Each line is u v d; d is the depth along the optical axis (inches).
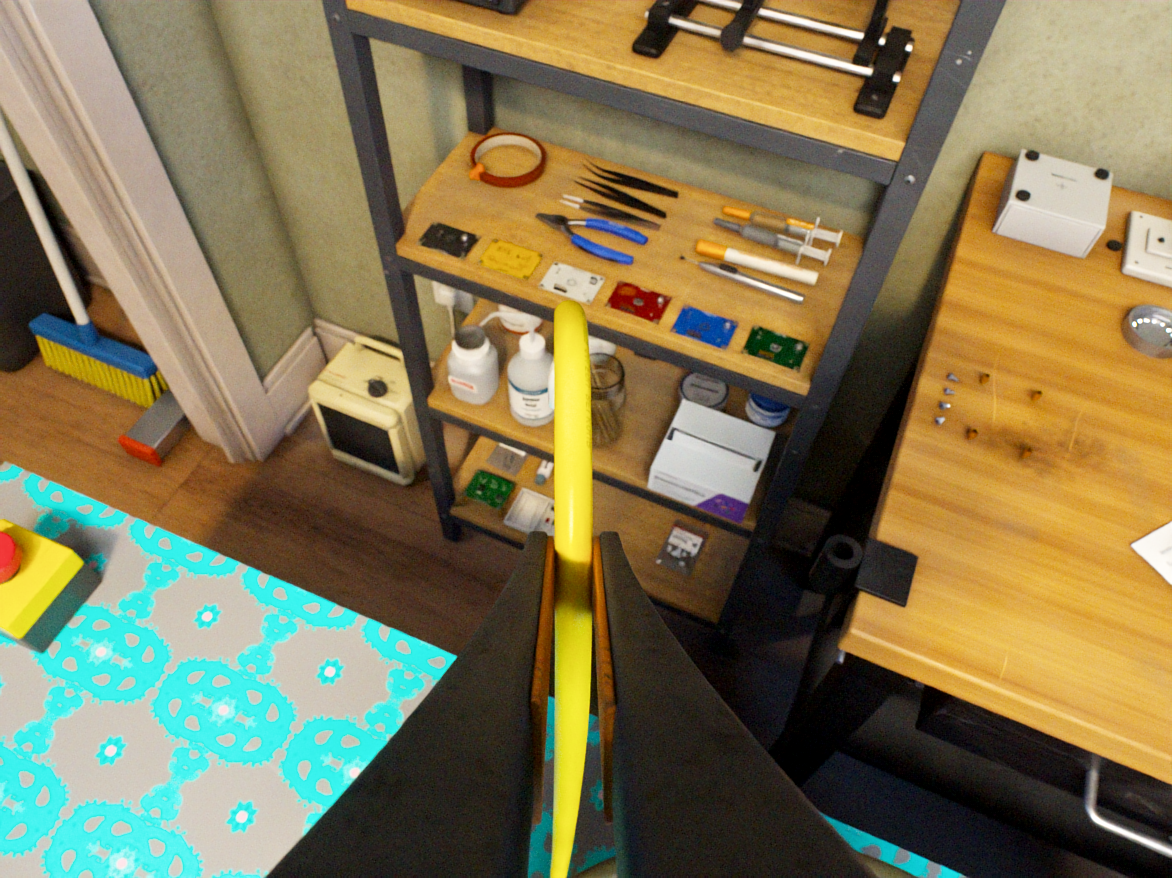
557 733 6.79
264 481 62.60
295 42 44.29
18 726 24.43
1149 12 27.96
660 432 45.48
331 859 2.74
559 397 6.12
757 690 54.58
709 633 56.68
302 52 44.61
